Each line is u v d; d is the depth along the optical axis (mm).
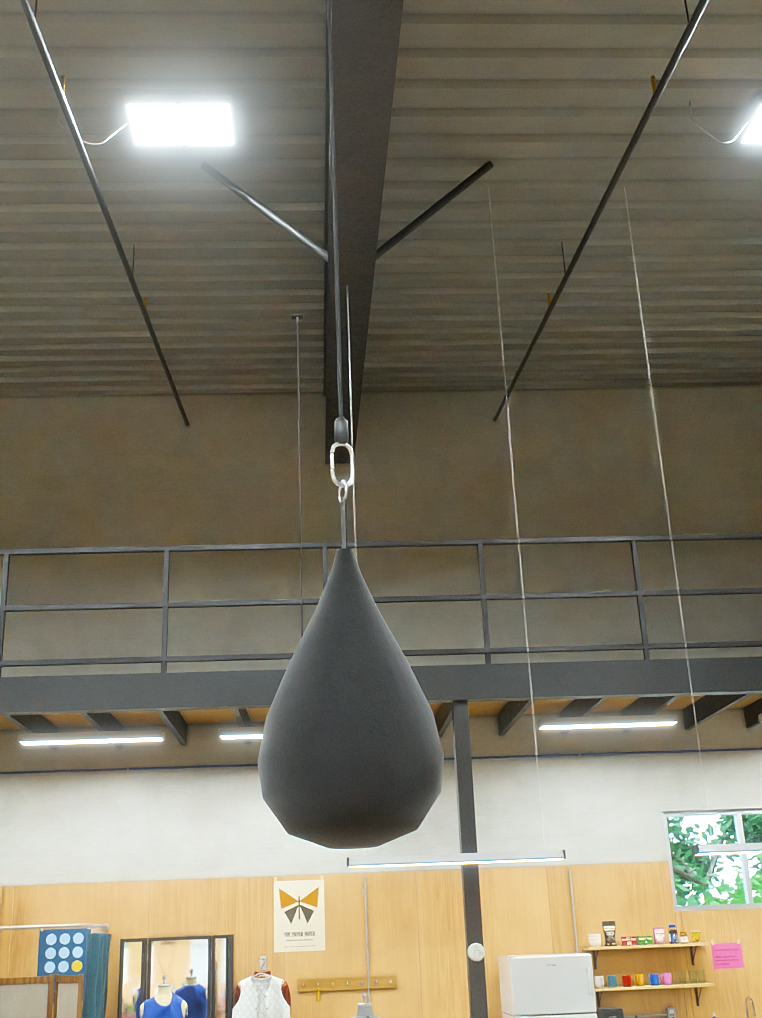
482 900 10595
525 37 6364
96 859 10584
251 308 9988
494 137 7421
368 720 2200
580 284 9684
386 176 7813
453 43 6470
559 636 11516
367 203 6521
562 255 9223
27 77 6658
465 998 10297
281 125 7155
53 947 10295
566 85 6853
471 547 11805
